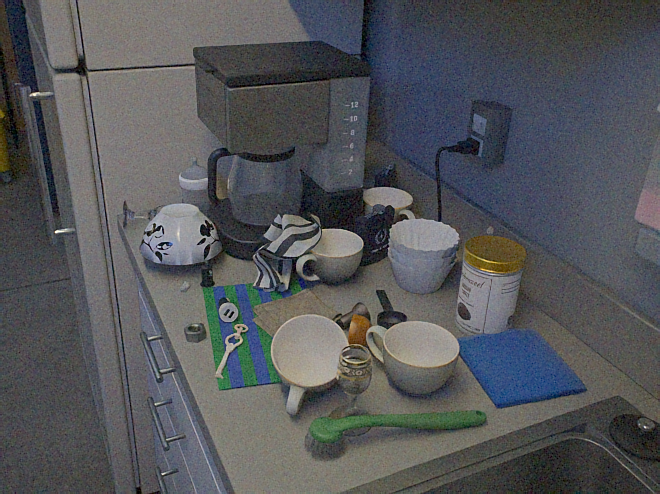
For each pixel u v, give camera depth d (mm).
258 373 967
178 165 1456
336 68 1145
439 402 933
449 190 1340
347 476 810
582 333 1070
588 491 906
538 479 892
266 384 950
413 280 1154
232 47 1239
